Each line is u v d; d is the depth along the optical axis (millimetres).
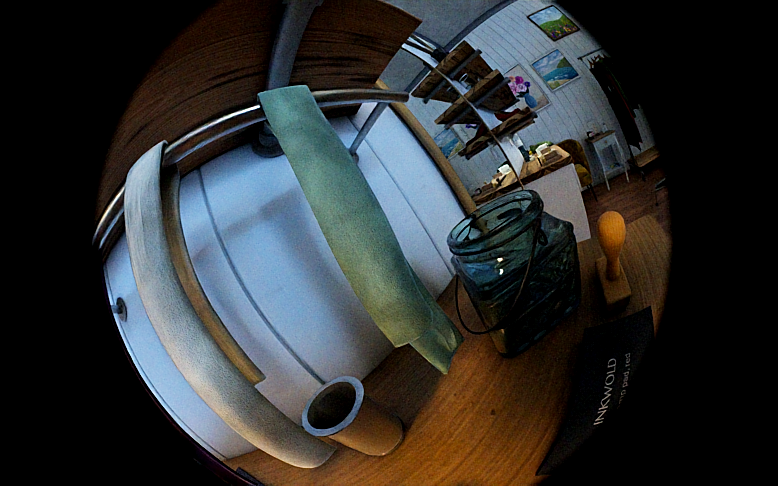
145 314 61
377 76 222
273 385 141
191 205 139
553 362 71
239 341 139
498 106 1150
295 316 183
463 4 625
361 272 89
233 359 62
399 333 91
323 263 217
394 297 90
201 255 139
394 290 91
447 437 71
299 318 185
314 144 90
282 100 85
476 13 762
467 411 86
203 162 150
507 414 62
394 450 74
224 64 63
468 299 231
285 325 174
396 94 163
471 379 115
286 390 146
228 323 139
